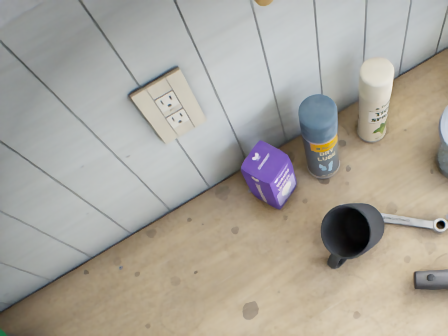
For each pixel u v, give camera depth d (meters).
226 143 0.773
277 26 0.610
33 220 0.679
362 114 0.782
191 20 0.531
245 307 0.807
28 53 0.462
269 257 0.823
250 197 0.850
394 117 0.863
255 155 0.745
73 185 0.661
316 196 0.841
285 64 0.683
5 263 0.731
